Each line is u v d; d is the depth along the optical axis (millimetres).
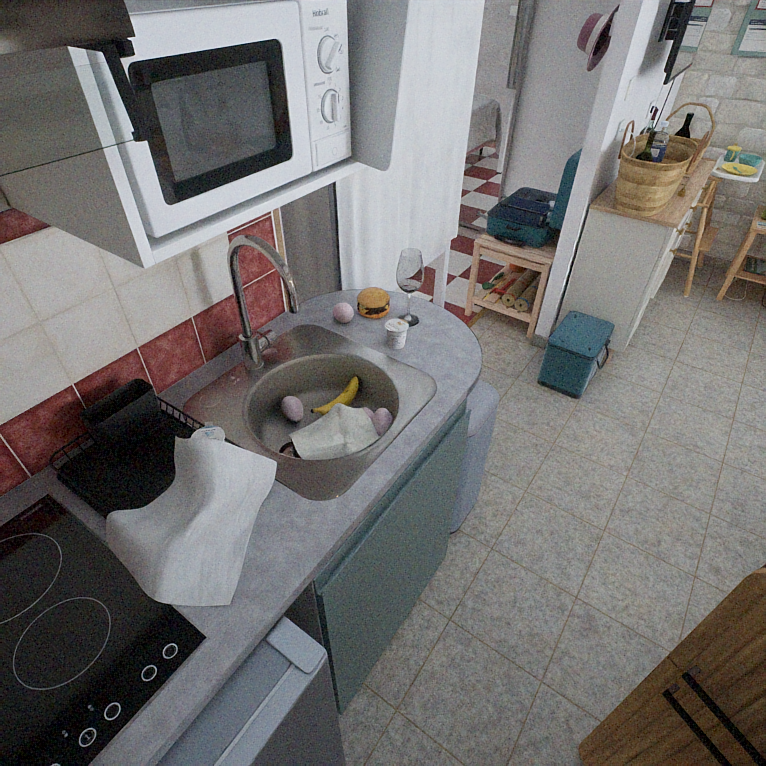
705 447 2343
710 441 2371
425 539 1478
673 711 1005
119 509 1021
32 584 901
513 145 3440
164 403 1261
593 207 2361
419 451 1175
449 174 2029
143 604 874
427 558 1600
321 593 961
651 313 3191
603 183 2487
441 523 1571
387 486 1086
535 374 2737
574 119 3138
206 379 1331
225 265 1297
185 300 1236
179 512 967
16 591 892
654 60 2362
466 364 1381
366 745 1471
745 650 807
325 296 1645
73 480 1075
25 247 901
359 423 1318
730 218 3432
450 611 1765
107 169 612
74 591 892
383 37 842
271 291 1480
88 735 730
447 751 1461
